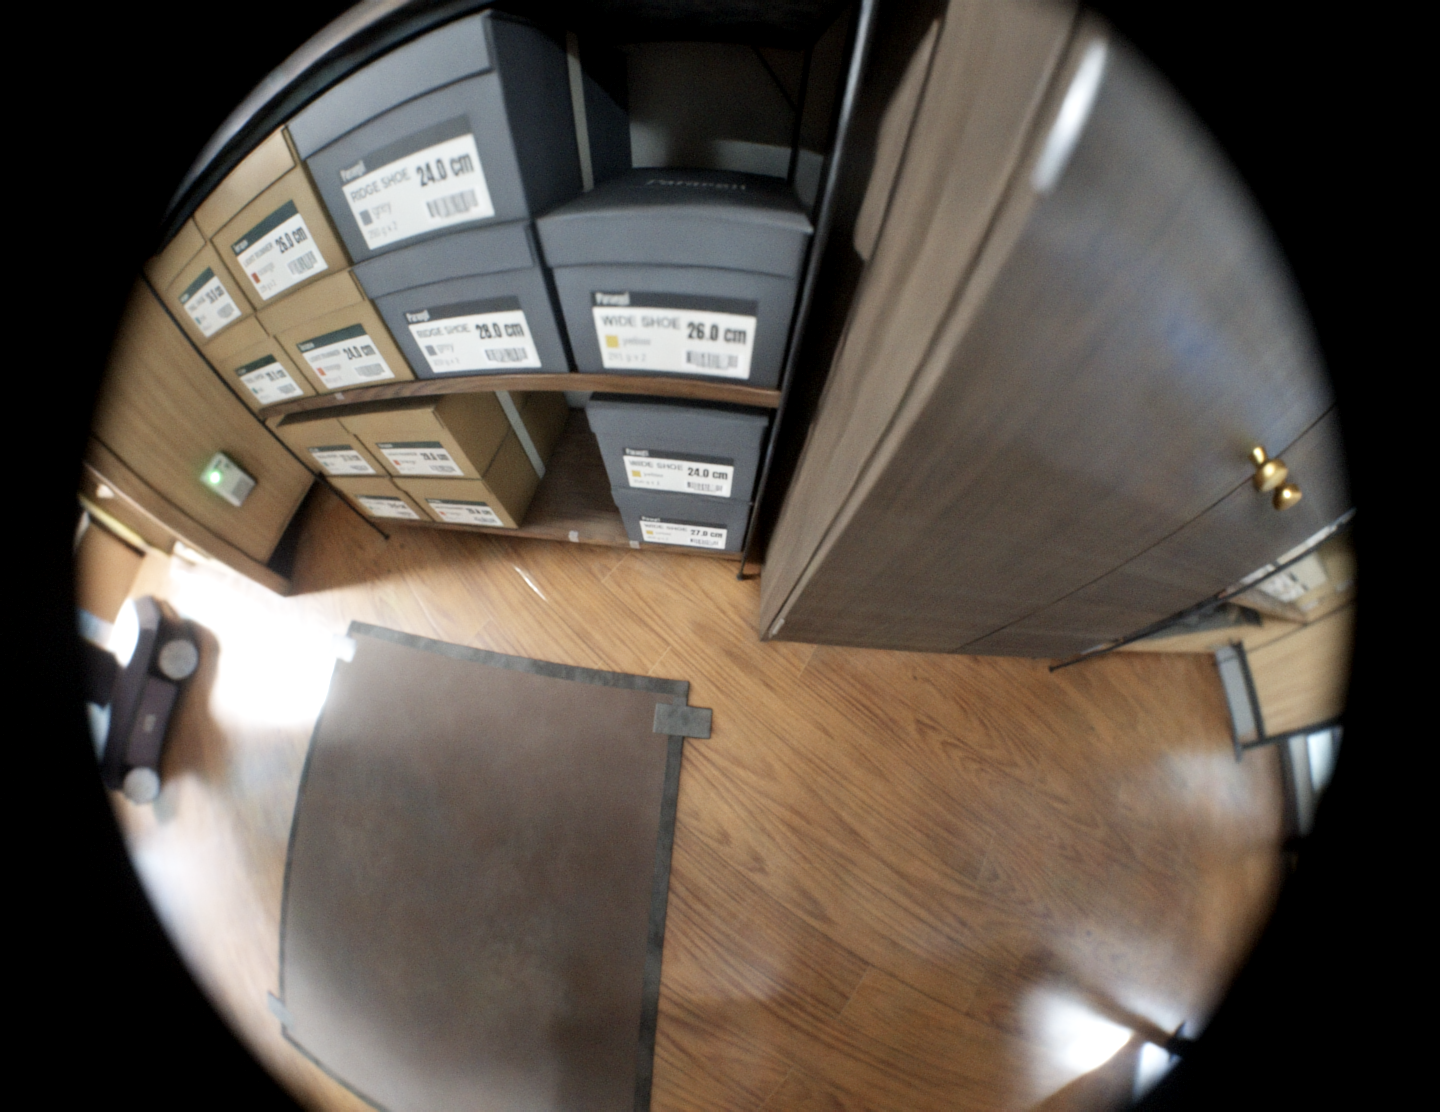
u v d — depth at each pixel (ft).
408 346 0.865
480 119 0.396
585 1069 0.883
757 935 1.271
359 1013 0.741
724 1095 0.873
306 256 0.514
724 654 1.893
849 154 0.739
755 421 1.133
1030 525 0.697
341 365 0.876
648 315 0.829
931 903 1.324
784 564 1.447
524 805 1.447
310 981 0.720
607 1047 0.955
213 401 0.979
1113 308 0.268
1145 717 1.763
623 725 1.671
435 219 0.560
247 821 1.027
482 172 0.494
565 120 0.579
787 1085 0.900
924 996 1.092
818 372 1.101
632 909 1.285
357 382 0.955
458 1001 0.942
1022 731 1.744
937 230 0.389
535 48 0.362
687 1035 1.026
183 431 0.807
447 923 1.122
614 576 2.065
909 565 0.932
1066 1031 0.811
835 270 0.922
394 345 0.854
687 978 1.162
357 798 1.303
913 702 1.819
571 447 2.216
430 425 1.181
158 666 0.988
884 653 1.948
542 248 0.690
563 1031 0.968
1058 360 0.361
